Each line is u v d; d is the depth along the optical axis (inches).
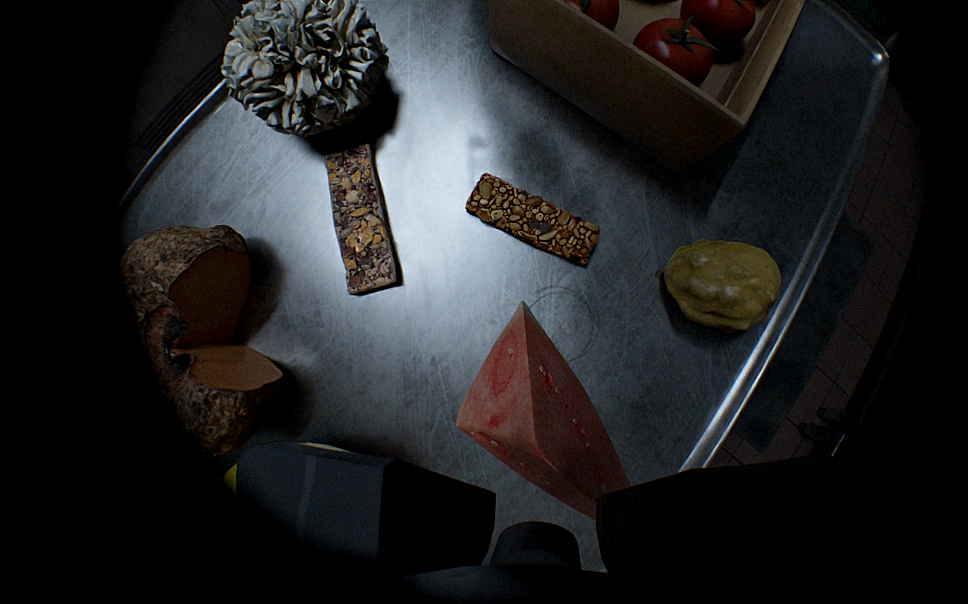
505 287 10.41
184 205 10.25
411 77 11.94
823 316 44.06
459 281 10.36
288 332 9.62
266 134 11.06
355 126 11.35
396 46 12.22
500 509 8.86
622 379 9.98
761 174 11.99
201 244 7.76
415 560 2.24
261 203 10.49
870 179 50.50
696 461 9.37
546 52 10.62
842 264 46.17
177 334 7.29
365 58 9.58
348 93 9.43
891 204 49.75
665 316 10.52
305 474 2.04
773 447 39.59
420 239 10.59
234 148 10.86
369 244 10.00
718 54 12.74
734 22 11.11
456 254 10.55
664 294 10.69
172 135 10.34
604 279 10.68
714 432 9.62
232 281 8.88
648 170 11.70
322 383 9.35
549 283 10.53
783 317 10.55
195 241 7.70
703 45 10.45
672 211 11.39
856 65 13.82
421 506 2.46
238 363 8.22
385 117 11.50
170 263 7.07
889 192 50.28
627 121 10.95
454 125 11.60
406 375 9.60
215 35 34.70
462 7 12.84
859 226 48.23
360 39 9.38
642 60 8.65
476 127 11.64
